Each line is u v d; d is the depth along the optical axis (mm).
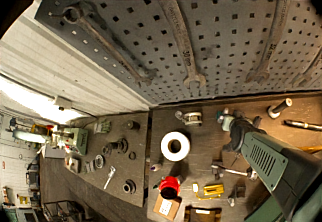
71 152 1160
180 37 174
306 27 81
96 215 1705
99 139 970
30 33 170
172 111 693
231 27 171
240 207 380
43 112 1228
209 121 582
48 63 332
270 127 431
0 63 184
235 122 279
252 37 178
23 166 3470
